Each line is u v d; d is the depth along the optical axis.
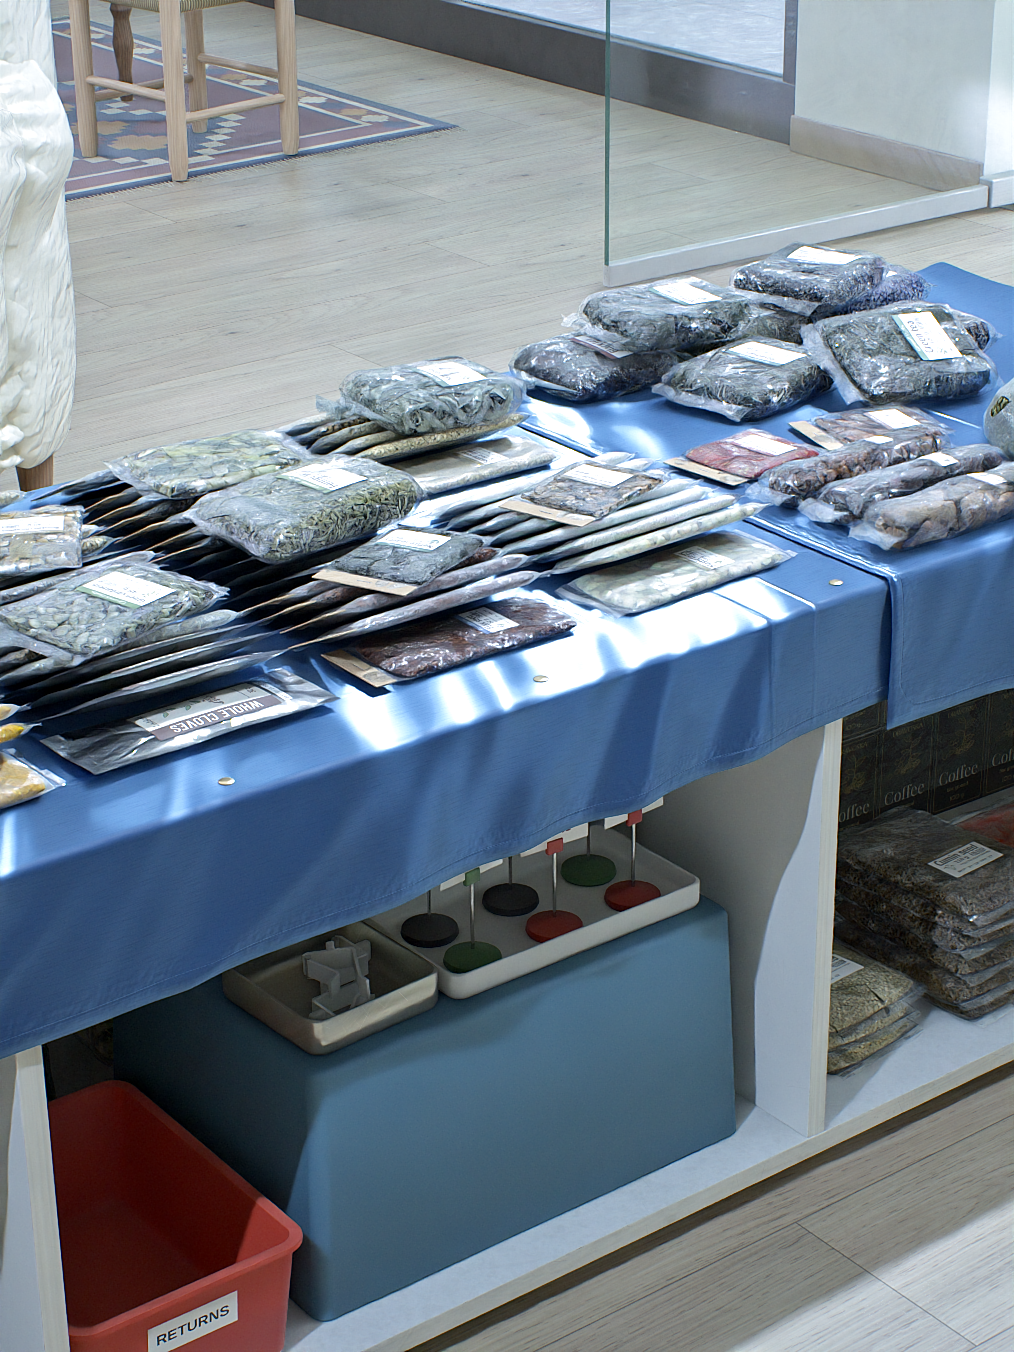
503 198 4.998
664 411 2.345
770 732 1.954
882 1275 2.058
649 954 2.040
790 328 2.476
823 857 2.054
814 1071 2.131
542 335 4.230
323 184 5.106
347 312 4.353
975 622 2.055
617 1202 2.079
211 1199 1.966
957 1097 2.278
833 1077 2.234
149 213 4.927
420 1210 1.972
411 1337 1.947
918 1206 2.138
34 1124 1.678
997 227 4.778
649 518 2.009
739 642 1.915
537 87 5.853
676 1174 2.112
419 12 6.212
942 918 2.281
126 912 1.659
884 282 2.585
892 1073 2.239
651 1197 2.084
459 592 1.883
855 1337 1.991
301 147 5.364
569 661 1.867
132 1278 1.993
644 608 1.943
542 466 2.223
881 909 2.339
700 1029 2.099
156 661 1.790
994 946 2.312
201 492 2.090
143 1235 2.040
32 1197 1.695
